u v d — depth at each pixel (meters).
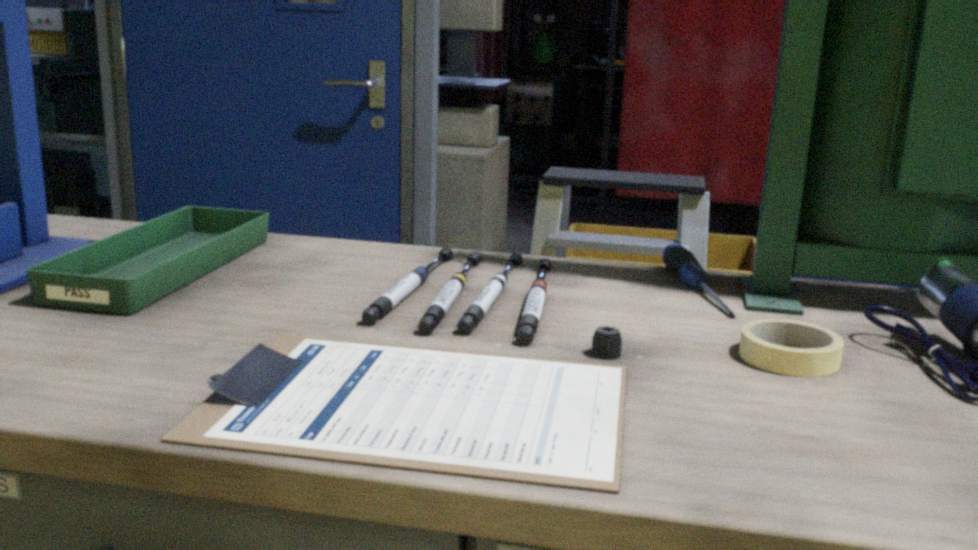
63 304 0.931
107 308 0.922
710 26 4.113
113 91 2.456
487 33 6.122
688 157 4.296
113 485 0.744
